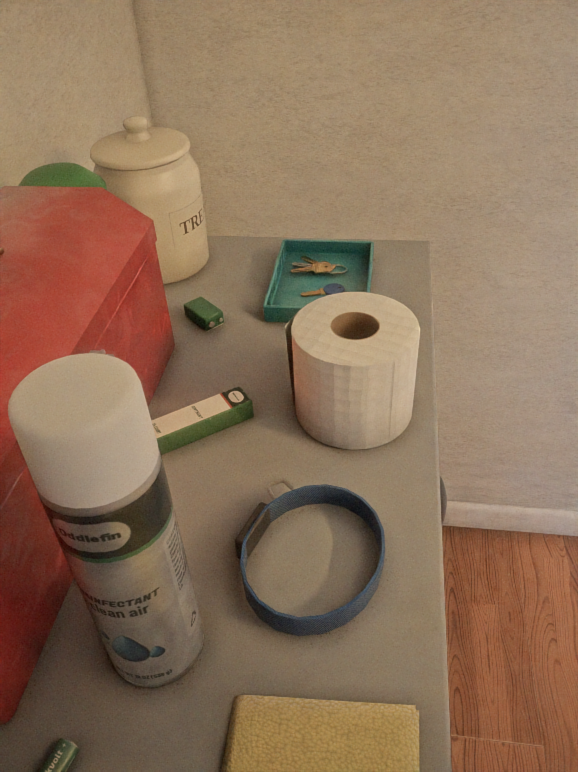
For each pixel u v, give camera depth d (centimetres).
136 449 33.2
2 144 77.8
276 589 51.1
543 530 183.2
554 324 142.1
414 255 87.9
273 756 41.2
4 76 77.5
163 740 43.1
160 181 77.2
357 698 44.6
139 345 63.7
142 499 34.8
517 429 162.7
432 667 45.9
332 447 62.2
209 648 47.7
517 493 177.2
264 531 54.8
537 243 130.8
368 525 55.1
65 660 47.6
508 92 113.9
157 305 68.2
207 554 53.8
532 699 150.2
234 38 114.4
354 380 56.2
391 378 57.0
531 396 155.5
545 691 151.4
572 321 141.1
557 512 178.6
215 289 83.9
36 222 59.0
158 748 42.8
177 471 60.8
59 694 45.7
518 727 145.9
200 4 111.7
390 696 44.5
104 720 44.2
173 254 82.8
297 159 126.6
